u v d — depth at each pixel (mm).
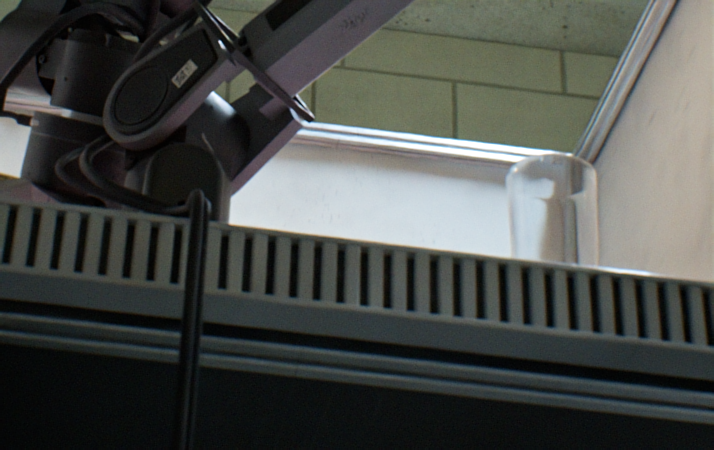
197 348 964
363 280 1037
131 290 1015
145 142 1158
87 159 1137
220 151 1183
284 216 2239
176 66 1169
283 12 1168
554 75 3514
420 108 3430
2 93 1203
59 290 1019
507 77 3497
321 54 1169
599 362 1051
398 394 1154
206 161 1122
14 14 1325
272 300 1017
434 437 1197
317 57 1169
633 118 2171
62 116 1244
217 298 1017
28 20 1309
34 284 1016
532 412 1164
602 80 3522
